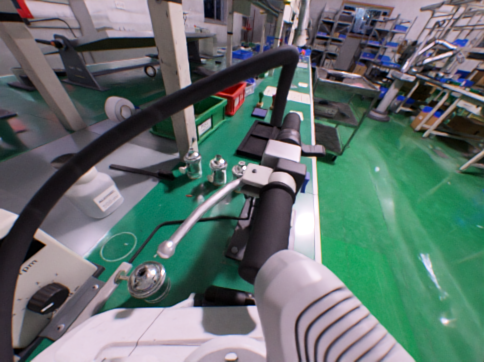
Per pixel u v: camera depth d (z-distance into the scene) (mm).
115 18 2523
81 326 101
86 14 2032
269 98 980
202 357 75
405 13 6208
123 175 397
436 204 1720
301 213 379
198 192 386
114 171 403
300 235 338
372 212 1522
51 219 299
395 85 3147
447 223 1540
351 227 1368
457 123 3375
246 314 124
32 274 167
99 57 2349
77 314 211
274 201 140
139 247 282
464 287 1121
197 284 253
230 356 90
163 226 315
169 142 522
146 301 222
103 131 520
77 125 502
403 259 1216
